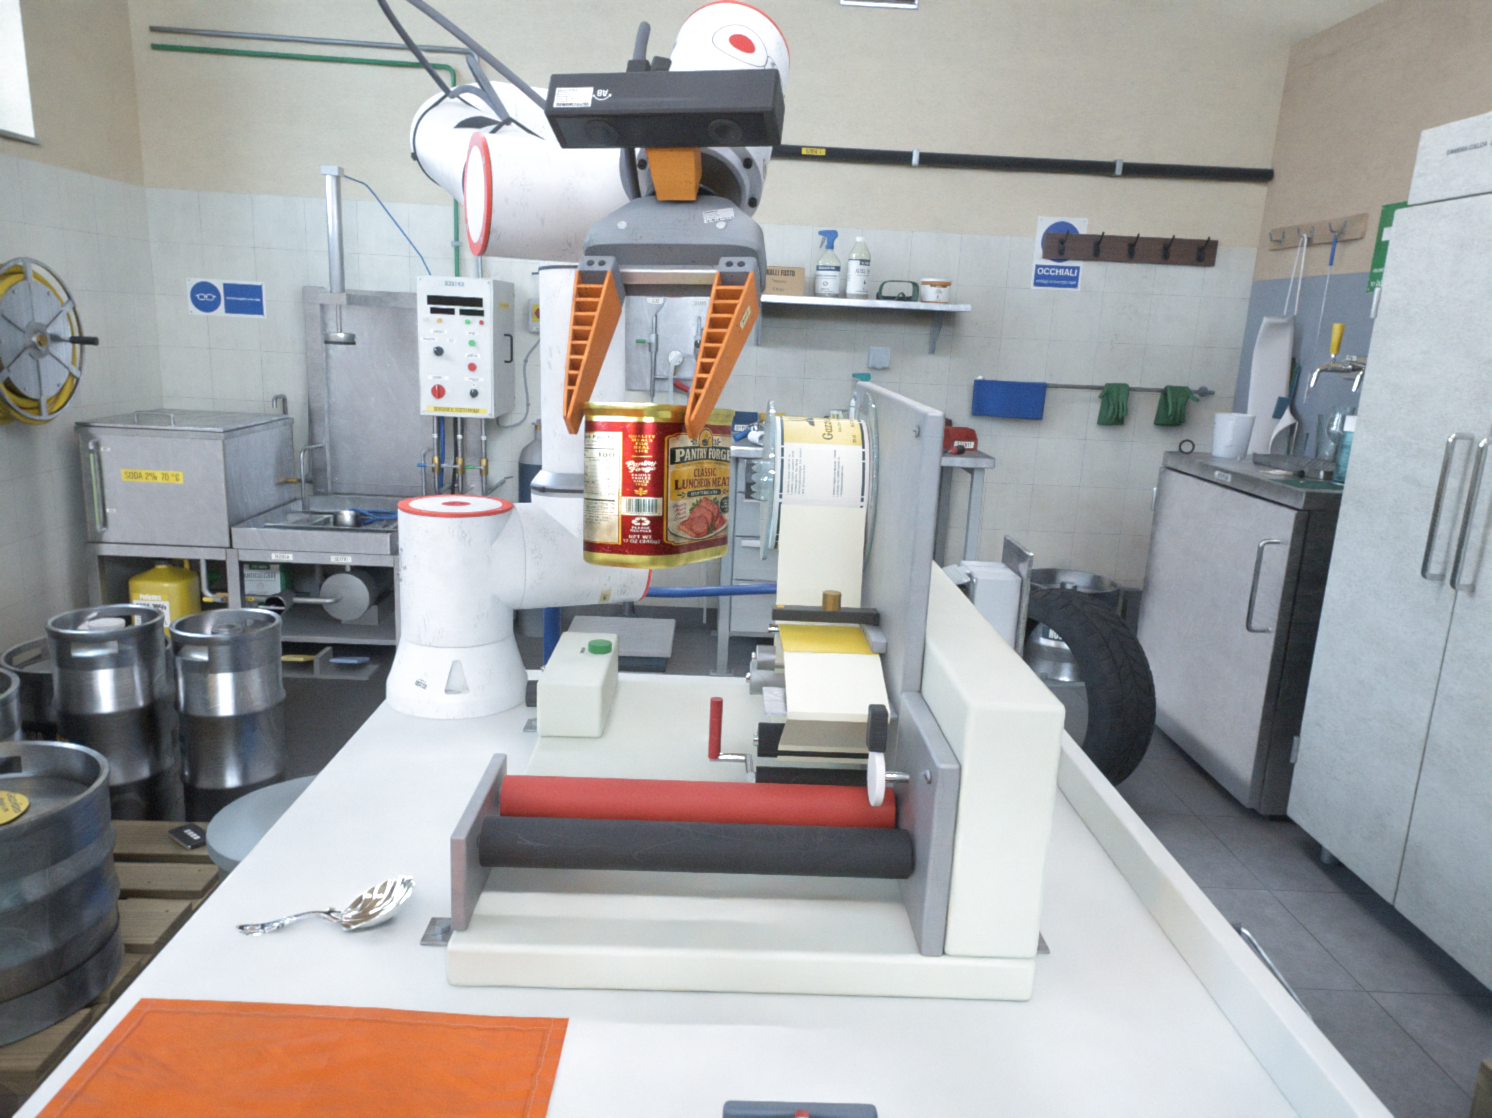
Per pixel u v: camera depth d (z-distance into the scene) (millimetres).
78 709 2407
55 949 1708
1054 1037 640
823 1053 615
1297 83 4043
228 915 725
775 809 740
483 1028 621
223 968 668
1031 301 4296
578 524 1117
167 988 647
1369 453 2529
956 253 4246
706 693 1107
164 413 3586
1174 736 3439
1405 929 2486
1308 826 2717
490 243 704
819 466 924
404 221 4164
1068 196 4209
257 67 4028
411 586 1079
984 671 681
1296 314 3966
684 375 4314
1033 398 4303
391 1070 585
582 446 1116
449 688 1092
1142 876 798
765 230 4207
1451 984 2282
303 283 4207
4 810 1760
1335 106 3785
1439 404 2297
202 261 4180
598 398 1113
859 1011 654
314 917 715
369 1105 559
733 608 3918
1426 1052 2057
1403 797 2361
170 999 636
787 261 4236
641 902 706
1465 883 2166
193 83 4036
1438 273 2321
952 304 4054
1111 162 4141
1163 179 4204
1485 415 2162
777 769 852
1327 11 4084
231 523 3666
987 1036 638
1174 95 4136
